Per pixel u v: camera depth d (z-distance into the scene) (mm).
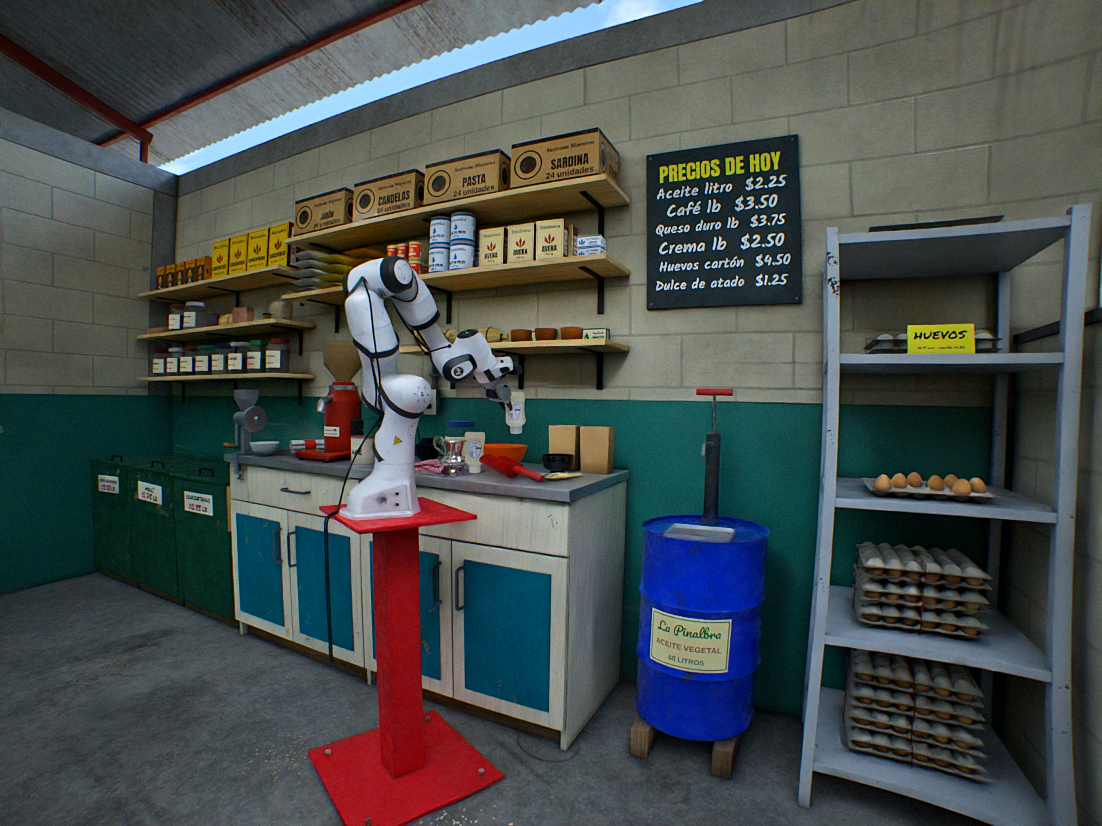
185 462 3057
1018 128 1513
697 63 1939
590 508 1770
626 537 2112
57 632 2330
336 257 2475
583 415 2183
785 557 1848
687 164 1957
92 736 1624
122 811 1336
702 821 1340
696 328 1977
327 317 2822
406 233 2480
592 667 1842
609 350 2052
